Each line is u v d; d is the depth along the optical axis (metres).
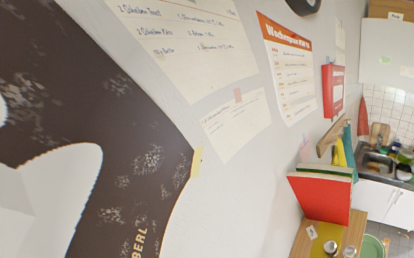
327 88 0.210
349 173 0.288
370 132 1.079
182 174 0.058
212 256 0.157
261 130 0.156
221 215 0.159
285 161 0.278
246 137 0.135
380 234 1.898
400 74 0.228
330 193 0.317
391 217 1.651
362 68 0.246
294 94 0.153
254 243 0.264
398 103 0.666
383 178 1.080
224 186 0.145
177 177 0.051
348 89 0.379
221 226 0.165
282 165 0.273
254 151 0.172
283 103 0.152
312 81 0.152
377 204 1.478
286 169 0.296
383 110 0.801
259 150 0.183
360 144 1.216
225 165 0.129
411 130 0.931
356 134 1.030
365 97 0.689
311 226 0.477
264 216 0.276
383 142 1.150
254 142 0.160
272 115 0.154
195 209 0.105
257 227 0.262
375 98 0.678
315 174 0.274
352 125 0.773
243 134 0.125
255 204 0.234
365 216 0.491
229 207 0.171
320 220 0.477
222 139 0.093
